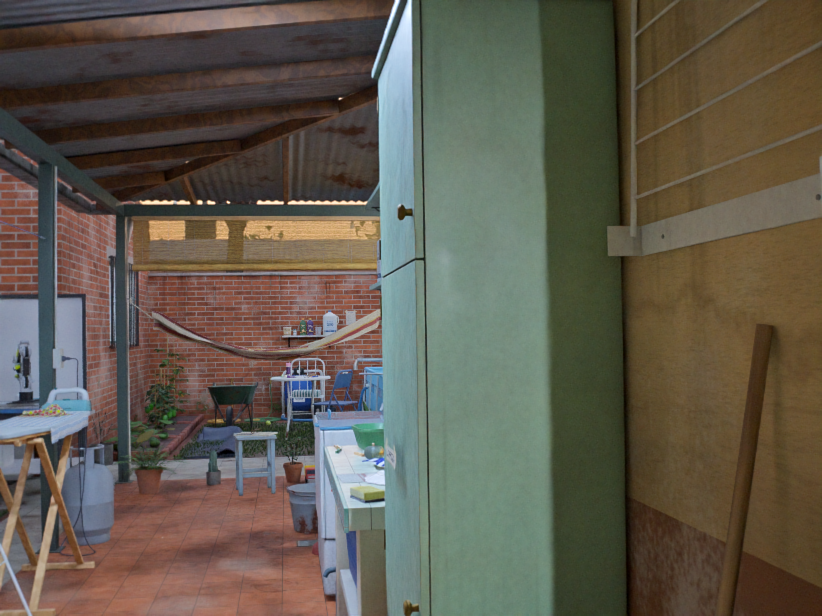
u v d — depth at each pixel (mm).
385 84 2006
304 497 5223
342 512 2227
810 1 1050
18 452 7069
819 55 1036
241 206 7317
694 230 1363
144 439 8418
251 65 4329
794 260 1100
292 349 7297
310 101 5173
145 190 6774
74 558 4686
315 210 7413
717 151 1295
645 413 1575
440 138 1595
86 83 4153
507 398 1602
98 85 4162
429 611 1571
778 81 1127
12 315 6978
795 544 1101
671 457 1468
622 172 1668
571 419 1621
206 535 5222
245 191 7276
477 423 1593
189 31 3452
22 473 4202
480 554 1587
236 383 12437
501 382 1601
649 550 1560
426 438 1578
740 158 1183
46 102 4121
